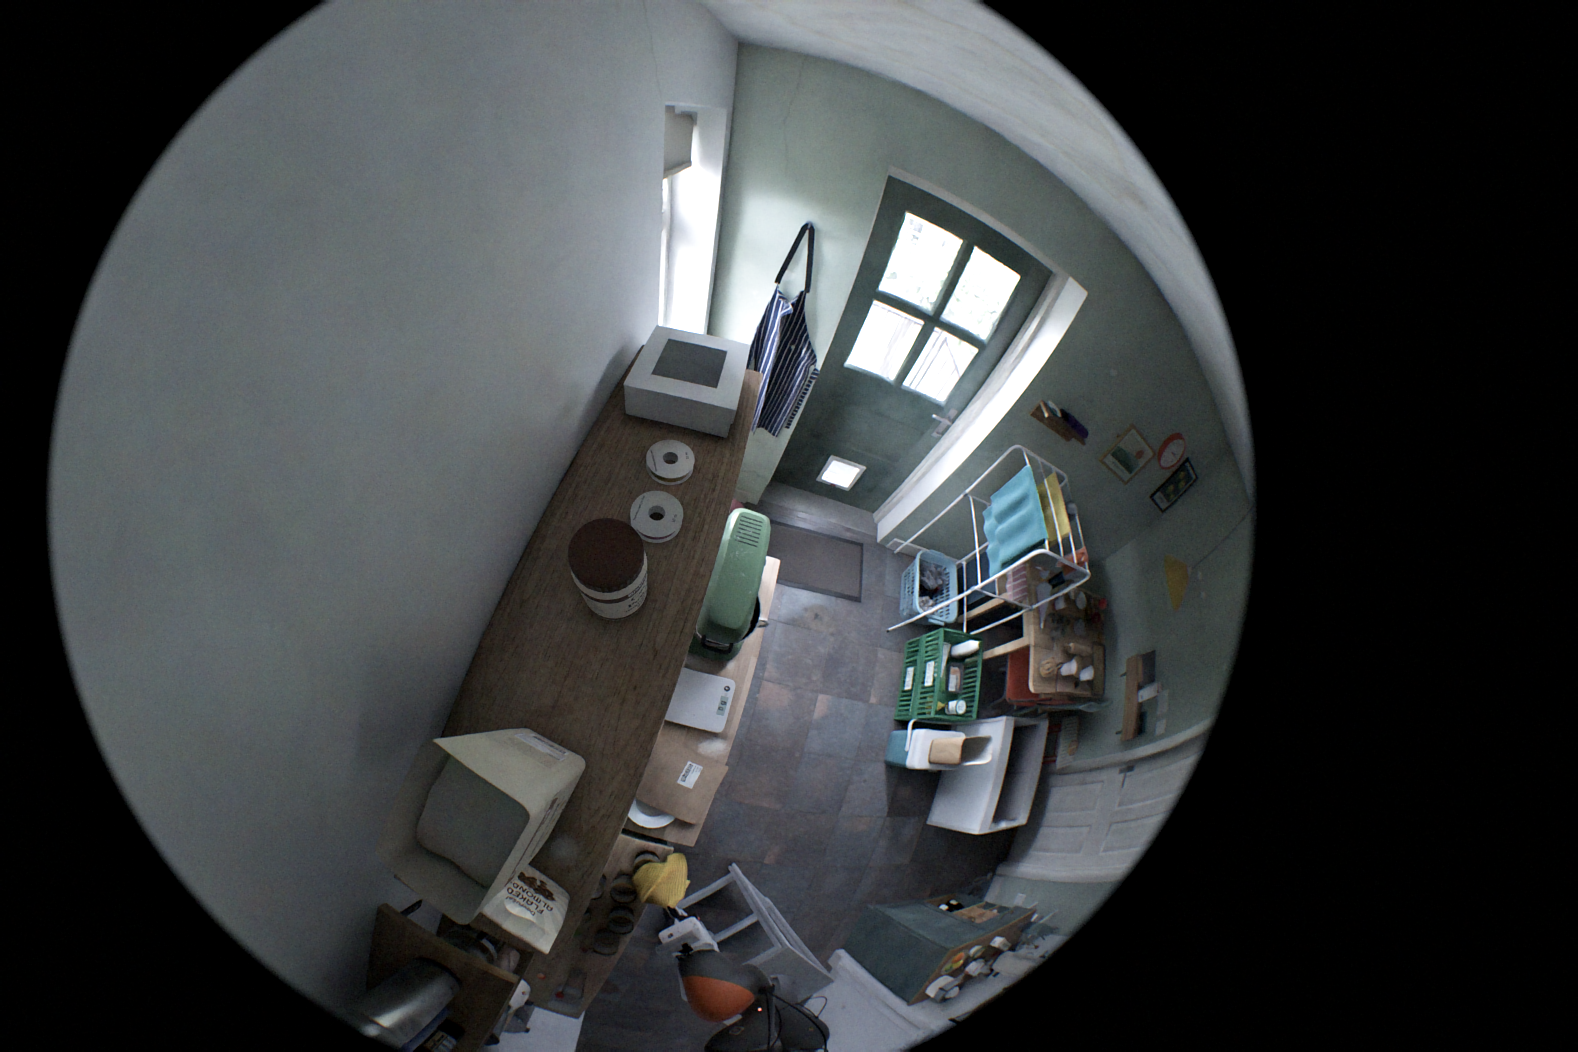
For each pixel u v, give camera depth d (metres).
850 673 1.857
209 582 0.092
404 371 0.208
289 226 0.082
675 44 0.260
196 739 0.060
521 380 0.356
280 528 0.141
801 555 2.230
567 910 0.244
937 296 1.085
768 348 1.395
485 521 0.371
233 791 0.073
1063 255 0.482
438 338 0.227
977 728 1.384
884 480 2.087
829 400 1.790
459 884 0.152
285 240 0.085
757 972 0.272
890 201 0.858
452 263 0.207
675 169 0.703
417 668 0.299
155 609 0.053
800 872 1.257
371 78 0.055
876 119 0.521
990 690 1.686
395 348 0.193
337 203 0.101
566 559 0.472
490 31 0.082
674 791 0.872
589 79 0.200
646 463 0.546
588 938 0.590
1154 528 0.783
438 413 0.257
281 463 0.135
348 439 0.180
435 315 0.215
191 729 0.059
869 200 0.772
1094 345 0.615
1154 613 0.644
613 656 0.412
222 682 0.093
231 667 0.103
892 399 1.599
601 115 0.255
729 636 0.824
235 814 0.064
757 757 1.647
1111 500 0.994
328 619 0.187
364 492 0.205
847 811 1.433
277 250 0.084
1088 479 1.039
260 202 0.057
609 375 0.590
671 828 0.825
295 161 0.059
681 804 0.851
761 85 0.561
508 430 0.364
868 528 2.327
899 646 1.918
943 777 1.426
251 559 0.122
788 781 1.565
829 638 1.971
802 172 0.785
